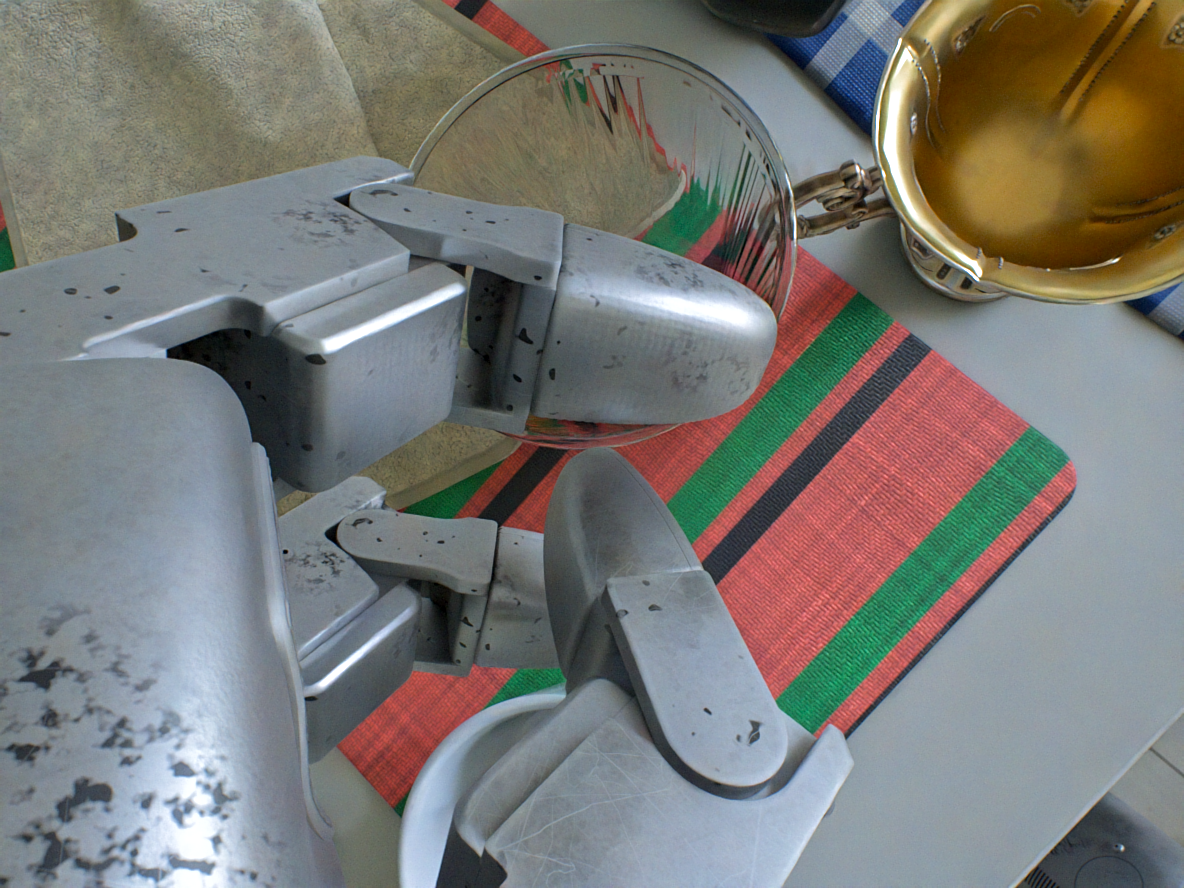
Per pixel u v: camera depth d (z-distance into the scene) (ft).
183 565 0.167
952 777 0.881
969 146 0.816
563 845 0.234
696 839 0.244
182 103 1.102
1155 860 1.494
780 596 0.923
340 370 0.259
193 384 0.203
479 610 0.434
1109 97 0.758
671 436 0.962
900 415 0.919
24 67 1.163
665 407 0.350
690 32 1.011
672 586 0.320
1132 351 0.889
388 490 1.010
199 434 0.193
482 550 0.438
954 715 0.887
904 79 0.686
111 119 1.130
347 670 0.377
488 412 0.351
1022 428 0.895
